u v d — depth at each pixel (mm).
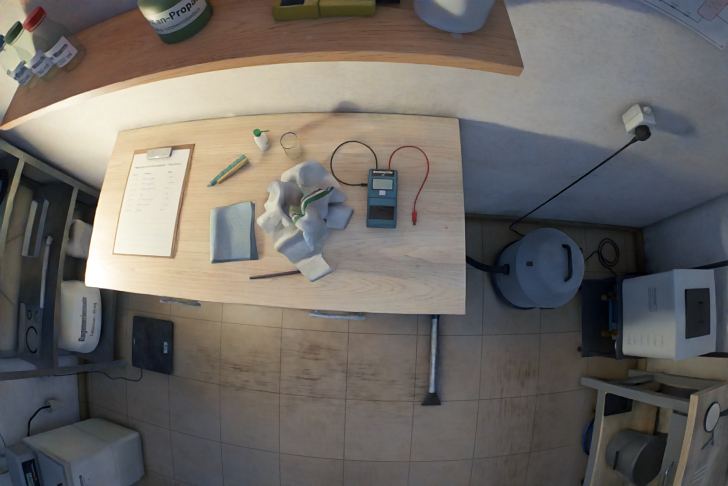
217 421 1462
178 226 744
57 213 1106
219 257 716
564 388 1468
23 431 895
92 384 1482
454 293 707
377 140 778
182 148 783
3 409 802
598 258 1598
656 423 1198
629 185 1037
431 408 1472
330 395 1492
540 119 744
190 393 1489
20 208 1037
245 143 783
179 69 353
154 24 315
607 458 1139
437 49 345
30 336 990
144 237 736
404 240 730
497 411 1459
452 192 750
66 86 361
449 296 706
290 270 721
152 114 753
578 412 1437
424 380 1500
